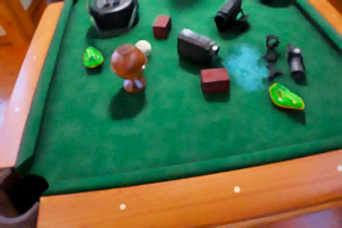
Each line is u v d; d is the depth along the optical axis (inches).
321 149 20.47
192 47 28.96
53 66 31.53
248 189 19.00
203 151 23.51
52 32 36.11
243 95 27.24
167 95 28.32
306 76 28.08
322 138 22.92
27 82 29.57
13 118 26.11
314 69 28.66
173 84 29.29
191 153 23.51
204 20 36.99
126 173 21.26
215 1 40.27
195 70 30.40
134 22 37.21
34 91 28.52
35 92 28.45
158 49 33.64
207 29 35.47
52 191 20.60
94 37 37.08
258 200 18.42
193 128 25.23
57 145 25.54
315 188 18.40
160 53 33.06
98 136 25.76
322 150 20.39
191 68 30.69
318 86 26.97
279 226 44.48
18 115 26.30
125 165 23.40
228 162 20.82
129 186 20.28
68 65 33.56
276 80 28.14
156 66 31.54
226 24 33.23
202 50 28.34
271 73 28.23
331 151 20.19
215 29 35.30
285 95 24.76
